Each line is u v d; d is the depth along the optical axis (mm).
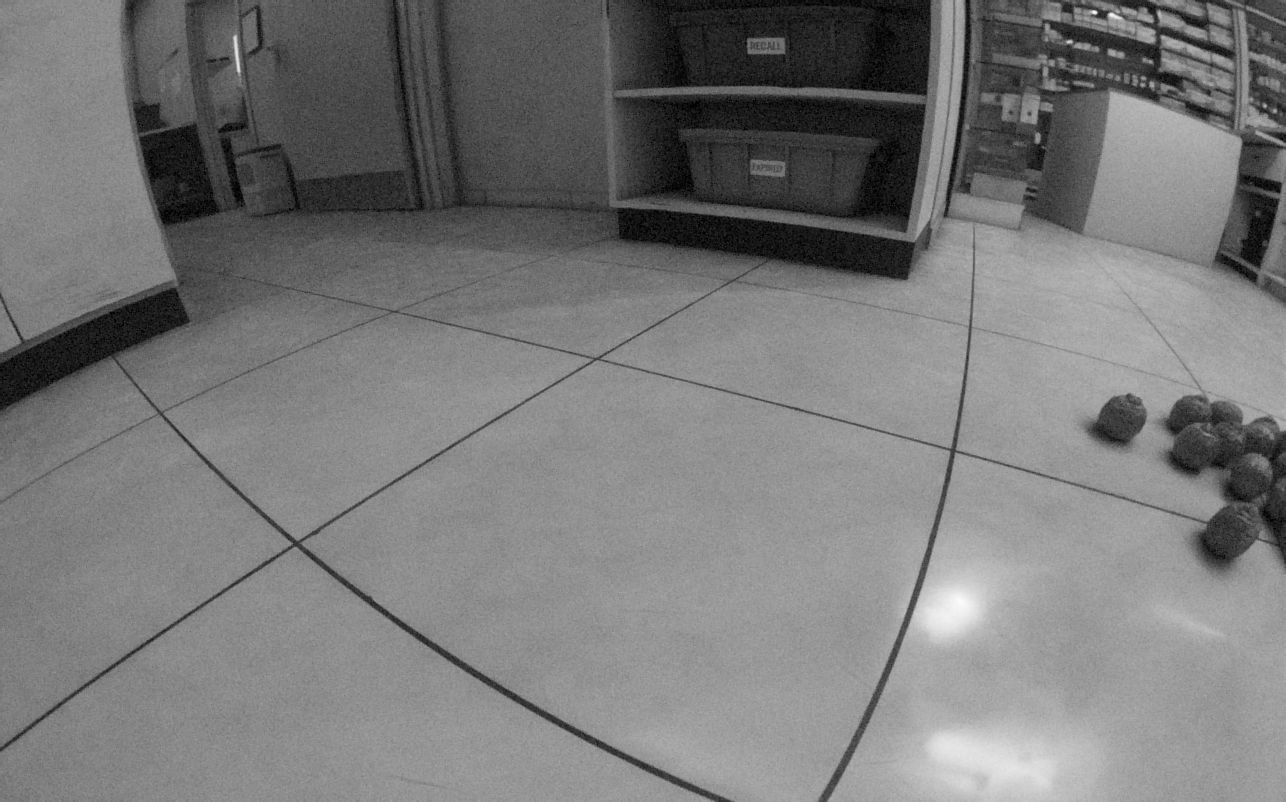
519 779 217
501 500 420
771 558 356
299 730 230
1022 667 250
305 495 423
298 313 864
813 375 597
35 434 514
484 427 517
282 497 420
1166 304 915
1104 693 216
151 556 343
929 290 891
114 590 304
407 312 828
